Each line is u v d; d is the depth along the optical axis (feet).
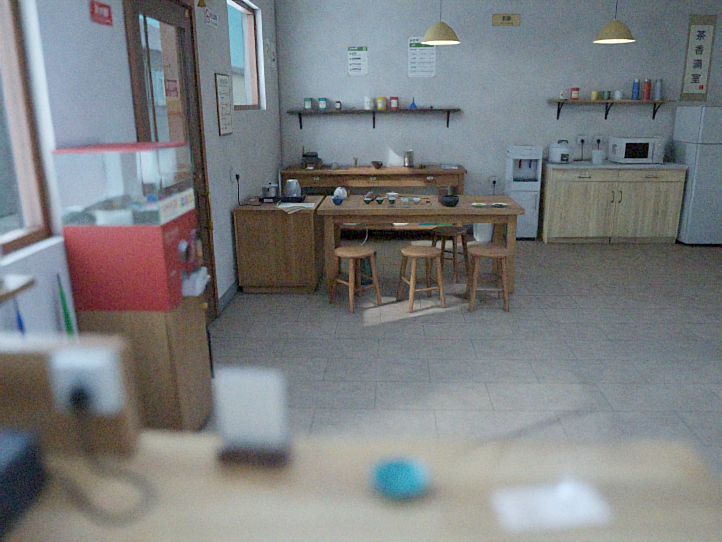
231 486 2.886
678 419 8.979
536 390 10.003
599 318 13.275
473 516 2.651
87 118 7.830
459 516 2.653
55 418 3.081
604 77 20.226
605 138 20.806
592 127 20.725
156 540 2.520
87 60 7.804
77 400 2.824
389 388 10.165
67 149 7.065
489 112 20.780
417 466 2.933
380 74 20.617
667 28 19.656
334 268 14.277
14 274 6.305
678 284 15.642
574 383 10.225
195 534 2.557
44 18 6.795
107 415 3.057
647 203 19.663
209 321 13.177
